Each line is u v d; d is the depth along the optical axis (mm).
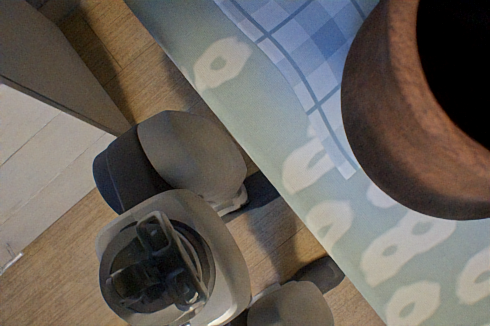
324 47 368
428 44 336
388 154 244
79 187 1170
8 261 1134
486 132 336
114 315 1264
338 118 361
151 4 392
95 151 1070
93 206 1304
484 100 338
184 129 583
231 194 847
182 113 609
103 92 1300
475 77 340
